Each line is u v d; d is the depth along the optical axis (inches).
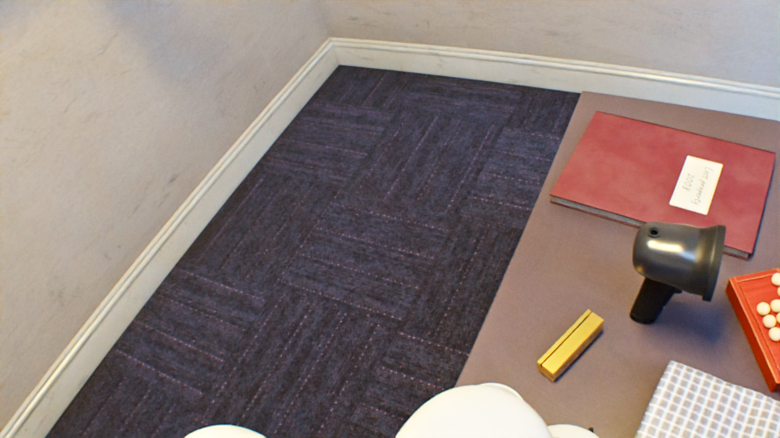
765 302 27.92
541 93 99.61
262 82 100.81
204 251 90.83
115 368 79.02
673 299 30.44
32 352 70.94
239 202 96.74
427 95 105.52
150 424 71.99
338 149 100.49
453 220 84.70
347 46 113.71
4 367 67.57
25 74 63.53
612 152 37.42
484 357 30.62
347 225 88.27
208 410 71.87
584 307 31.32
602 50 90.62
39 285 70.47
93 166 74.63
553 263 33.64
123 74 75.81
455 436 9.38
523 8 91.44
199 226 93.37
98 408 75.05
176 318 82.93
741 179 33.77
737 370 27.06
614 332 29.96
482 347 31.04
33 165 66.87
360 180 94.22
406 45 107.54
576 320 30.91
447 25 100.58
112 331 81.39
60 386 74.71
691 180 34.53
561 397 28.28
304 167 99.19
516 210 83.53
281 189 96.70
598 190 35.56
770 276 28.80
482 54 101.42
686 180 34.61
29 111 64.99
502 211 83.94
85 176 73.83
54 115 68.06
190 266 89.29
